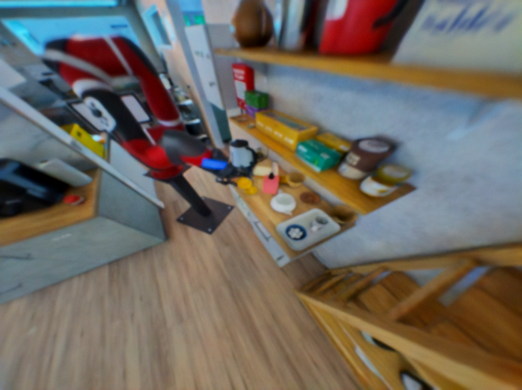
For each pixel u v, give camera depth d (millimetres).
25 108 824
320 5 336
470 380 174
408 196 488
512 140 285
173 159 436
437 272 539
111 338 1098
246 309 1182
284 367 972
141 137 462
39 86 2580
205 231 1648
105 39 416
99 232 1011
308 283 1214
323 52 324
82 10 2205
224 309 1187
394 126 424
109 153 1418
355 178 482
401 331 261
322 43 320
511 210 329
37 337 1118
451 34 181
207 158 464
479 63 178
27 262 955
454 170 370
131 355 1036
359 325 379
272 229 747
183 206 1915
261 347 1037
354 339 513
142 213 1386
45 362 1029
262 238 1260
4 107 752
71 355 1047
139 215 1318
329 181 485
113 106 427
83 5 2136
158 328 1126
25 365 1023
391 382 448
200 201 1525
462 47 180
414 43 206
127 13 2379
